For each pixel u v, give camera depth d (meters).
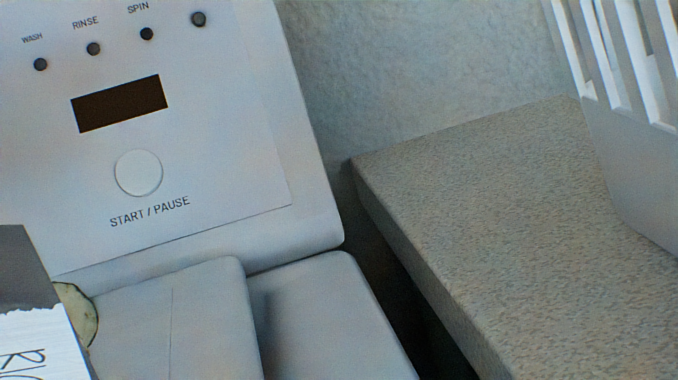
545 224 0.659
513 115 0.947
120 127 0.721
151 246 0.712
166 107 0.723
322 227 0.720
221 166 0.719
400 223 0.743
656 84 0.651
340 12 0.954
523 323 0.532
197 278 0.655
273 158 0.720
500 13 0.967
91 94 0.723
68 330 0.114
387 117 0.972
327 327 0.591
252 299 0.688
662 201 0.536
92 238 0.712
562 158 0.781
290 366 0.555
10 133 0.720
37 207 0.714
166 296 0.634
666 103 0.653
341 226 0.725
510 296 0.568
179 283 0.656
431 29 0.963
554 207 0.684
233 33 0.729
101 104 0.722
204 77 0.726
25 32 0.728
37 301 0.121
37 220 0.713
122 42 0.728
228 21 0.730
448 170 0.836
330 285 0.654
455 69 0.971
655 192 0.541
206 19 0.730
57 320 0.116
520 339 0.516
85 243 0.712
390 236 0.814
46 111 0.722
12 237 0.135
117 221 0.713
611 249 0.592
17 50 0.726
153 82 0.725
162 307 0.617
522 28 0.971
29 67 0.725
